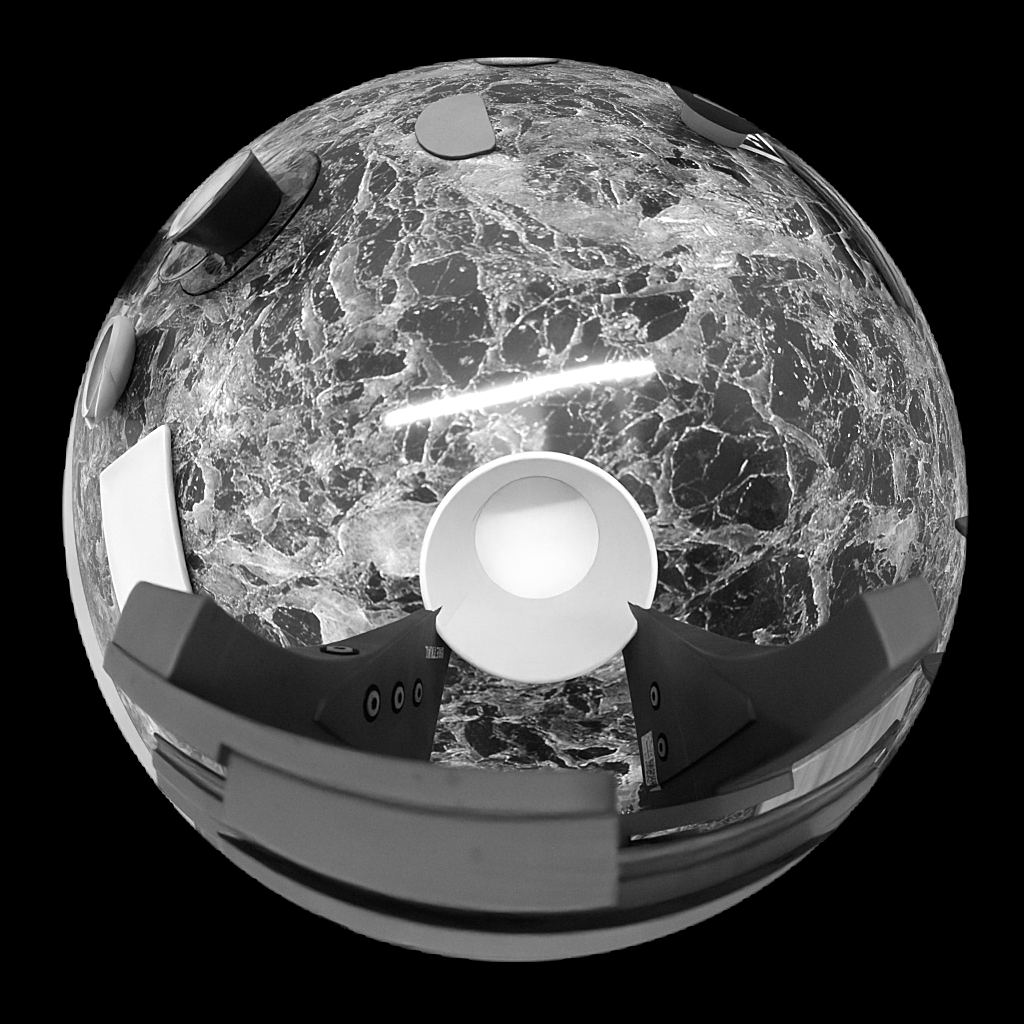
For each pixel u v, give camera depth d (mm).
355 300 179
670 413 177
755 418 175
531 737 195
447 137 161
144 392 192
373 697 70
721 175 158
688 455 178
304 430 187
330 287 179
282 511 191
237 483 192
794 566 180
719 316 171
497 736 196
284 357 184
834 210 148
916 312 147
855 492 173
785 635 183
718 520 180
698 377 175
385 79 152
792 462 175
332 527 190
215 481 193
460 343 179
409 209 173
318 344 183
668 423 178
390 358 181
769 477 177
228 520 194
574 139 162
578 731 194
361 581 192
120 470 188
